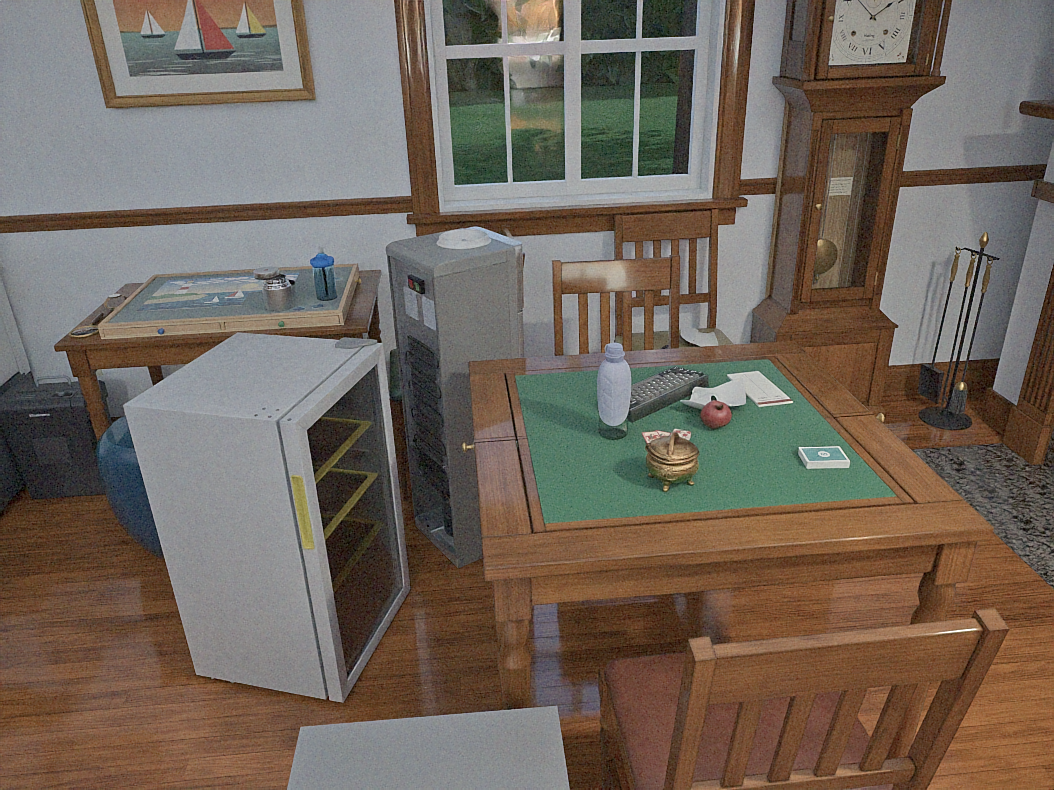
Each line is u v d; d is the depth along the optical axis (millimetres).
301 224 3170
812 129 2920
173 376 2035
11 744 2075
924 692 1716
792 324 3226
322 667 2120
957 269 3277
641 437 1869
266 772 1973
